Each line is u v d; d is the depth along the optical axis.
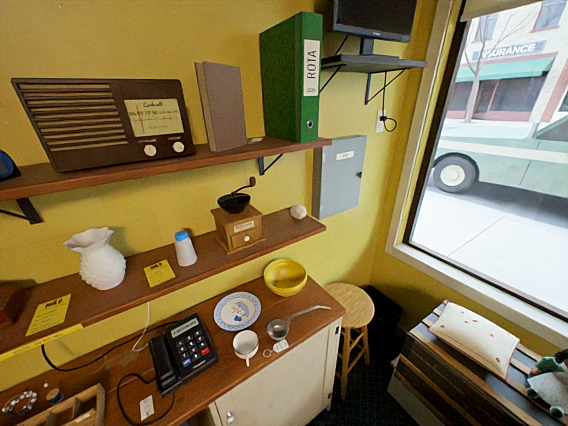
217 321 0.930
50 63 0.551
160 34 0.640
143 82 0.497
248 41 0.765
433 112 1.249
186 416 0.674
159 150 0.562
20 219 0.624
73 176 0.470
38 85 0.423
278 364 0.888
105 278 0.627
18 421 0.669
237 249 0.795
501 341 0.959
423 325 1.149
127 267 0.744
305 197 1.171
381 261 1.761
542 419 0.805
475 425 0.935
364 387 1.495
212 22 0.693
